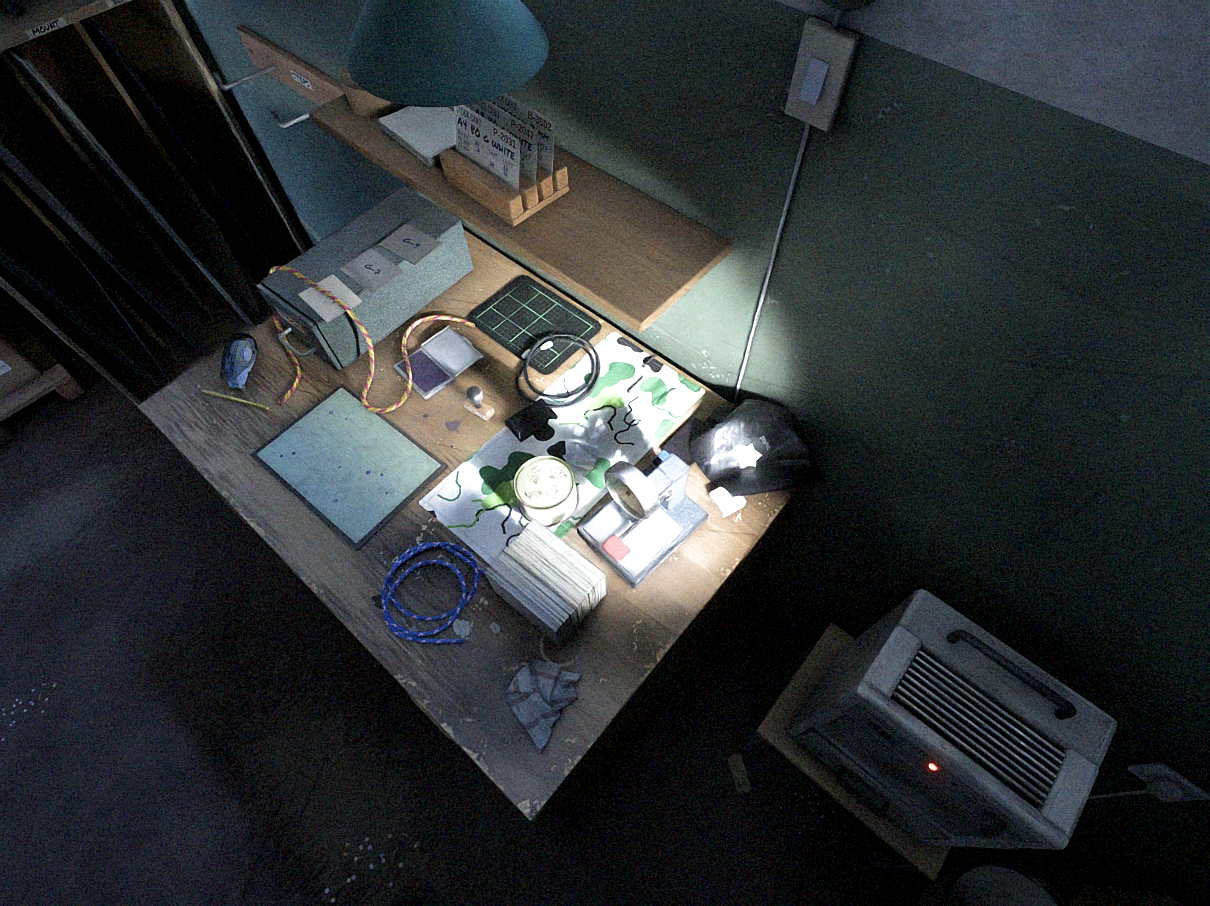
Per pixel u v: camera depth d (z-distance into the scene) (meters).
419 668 0.953
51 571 1.976
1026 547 0.976
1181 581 0.830
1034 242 0.669
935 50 0.611
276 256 2.492
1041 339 0.735
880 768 1.167
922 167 0.694
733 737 1.732
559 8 0.879
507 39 0.520
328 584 1.020
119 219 2.219
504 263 1.398
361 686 1.800
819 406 1.077
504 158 0.933
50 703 1.777
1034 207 0.646
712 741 1.727
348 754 1.710
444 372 1.230
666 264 0.927
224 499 1.218
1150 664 0.967
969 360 0.819
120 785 1.672
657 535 1.025
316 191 1.995
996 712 0.991
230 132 2.010
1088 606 0.972
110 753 1.711
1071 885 1.560
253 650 1.852
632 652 0.965
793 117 0.756
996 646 1.029
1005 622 1.135
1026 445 0.849
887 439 1.020
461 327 1.302
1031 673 1.007
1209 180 0.541
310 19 1.332
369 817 1.634
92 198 2.342
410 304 1.290
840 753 1.252
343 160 1.700
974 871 1.454
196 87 1.939
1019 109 0.598
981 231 0.698
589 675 0.948
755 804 1.650
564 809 1.644
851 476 1.148
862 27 0.640
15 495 2.113
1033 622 1.084
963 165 0.665
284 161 2.005
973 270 0.734
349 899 1.545
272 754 1.710
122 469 2.163
